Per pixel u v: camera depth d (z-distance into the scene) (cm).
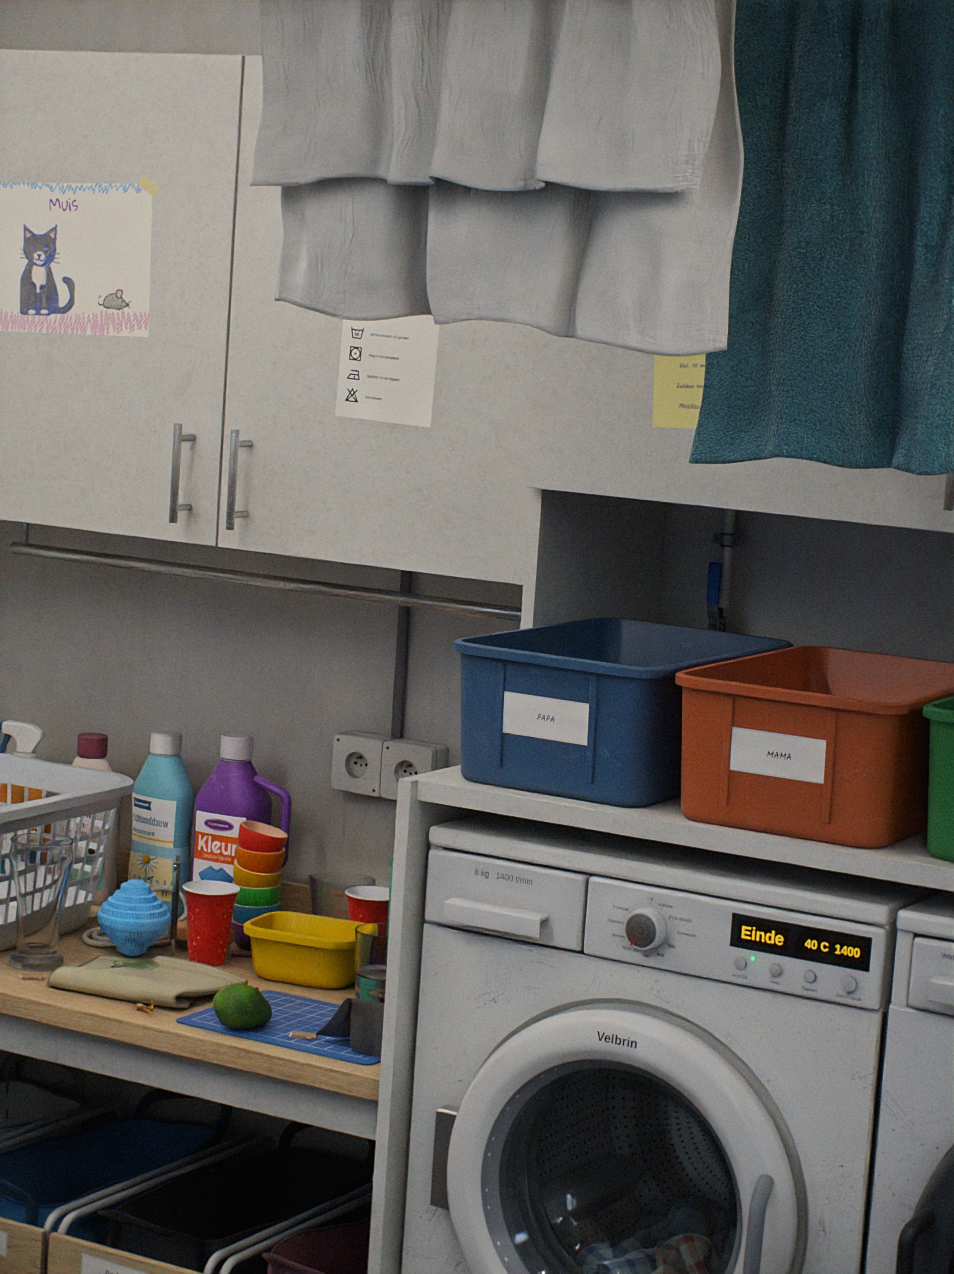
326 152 274.7
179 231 396.8
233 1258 377.7
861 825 324.5
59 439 409.8
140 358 401.7
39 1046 386.7
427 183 270.0
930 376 266.0
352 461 385.6
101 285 404.0
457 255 271.5
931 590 383.6
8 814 395.9
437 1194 352.3
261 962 400.1
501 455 374.1
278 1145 428.1
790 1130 331.3
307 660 433.9
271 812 427.3
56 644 457.5
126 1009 380.6
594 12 260.4
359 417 384.4
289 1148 427.3
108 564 423.8
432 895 352.3
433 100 269.3
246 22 431.0
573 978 344.0
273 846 413.7
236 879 415.7
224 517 396.6
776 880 333.1
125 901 405.9
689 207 259.7
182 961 399.1
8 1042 389.3
